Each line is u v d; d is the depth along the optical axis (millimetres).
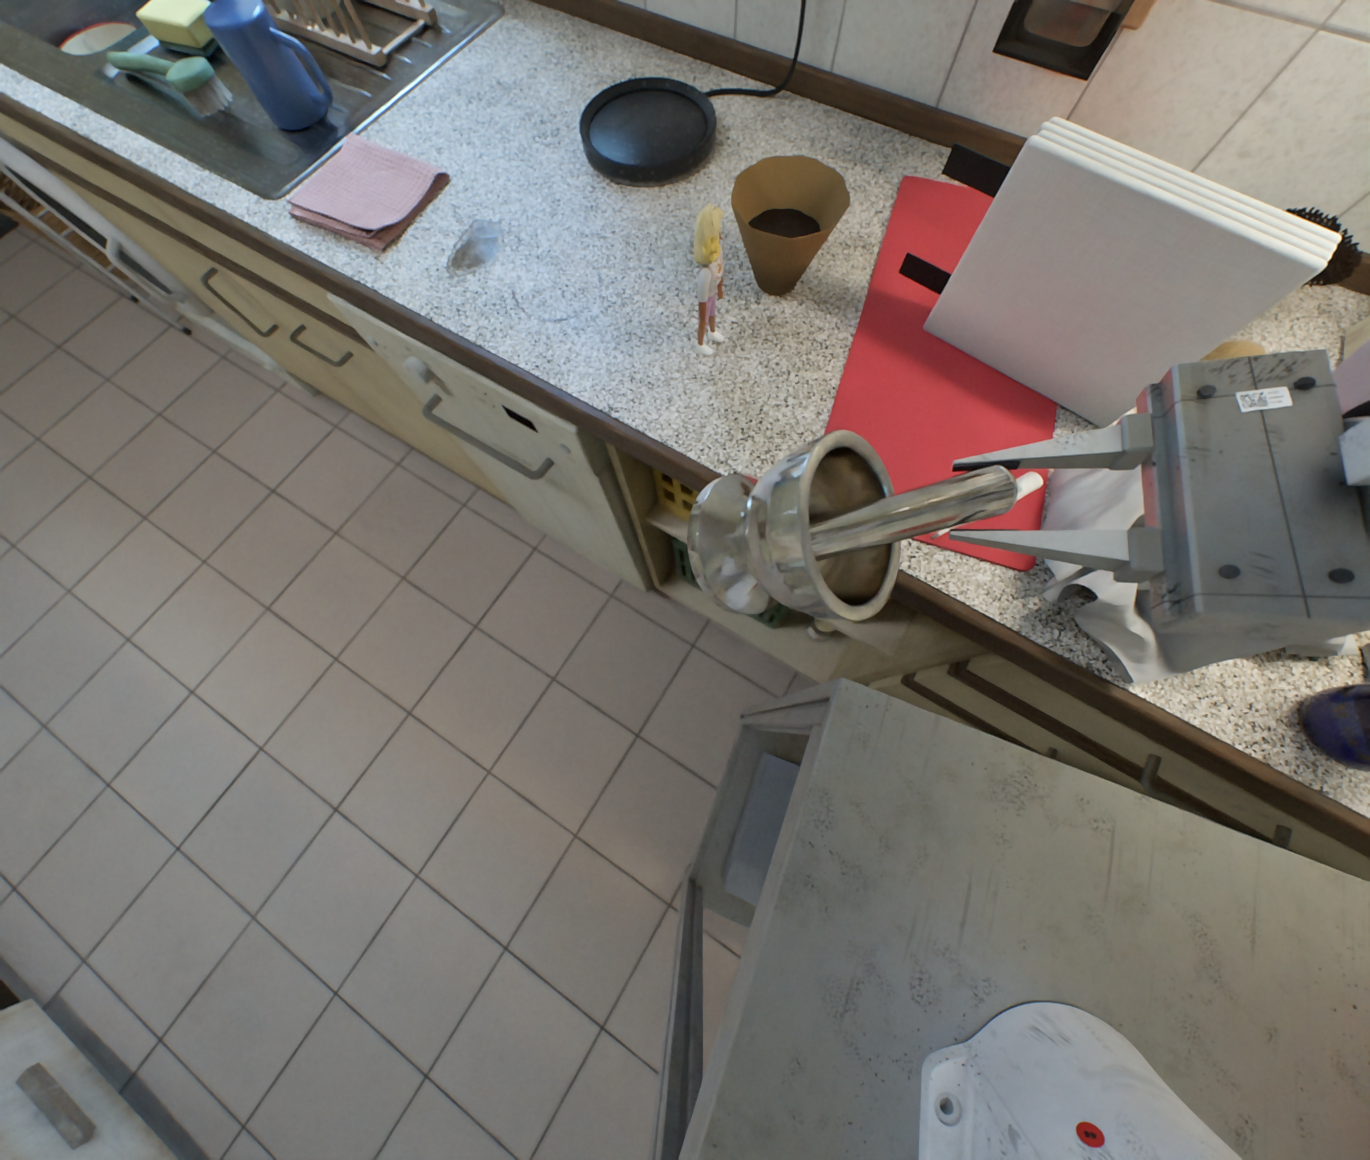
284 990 1084
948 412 458
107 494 1494
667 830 1167
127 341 1684
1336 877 315
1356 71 400
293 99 597
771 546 213
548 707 1263
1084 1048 266
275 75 574
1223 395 202
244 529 1445
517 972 1084
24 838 1194
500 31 672
